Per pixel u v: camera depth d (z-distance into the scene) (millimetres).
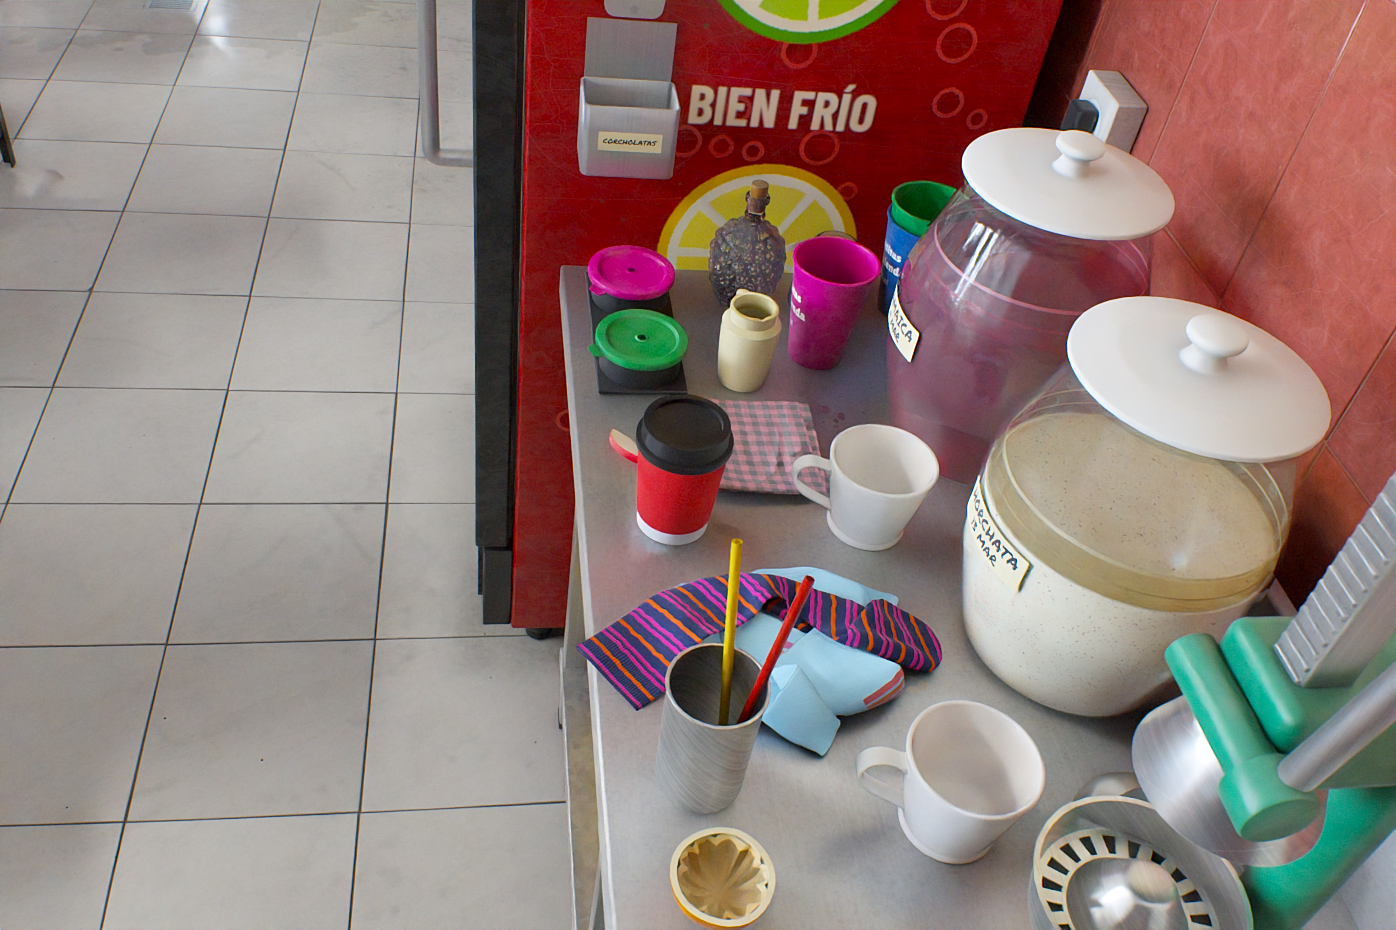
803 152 1449
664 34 1327
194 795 1791
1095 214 1019
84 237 2771
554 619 1987
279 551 2155
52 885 1664
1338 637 474
